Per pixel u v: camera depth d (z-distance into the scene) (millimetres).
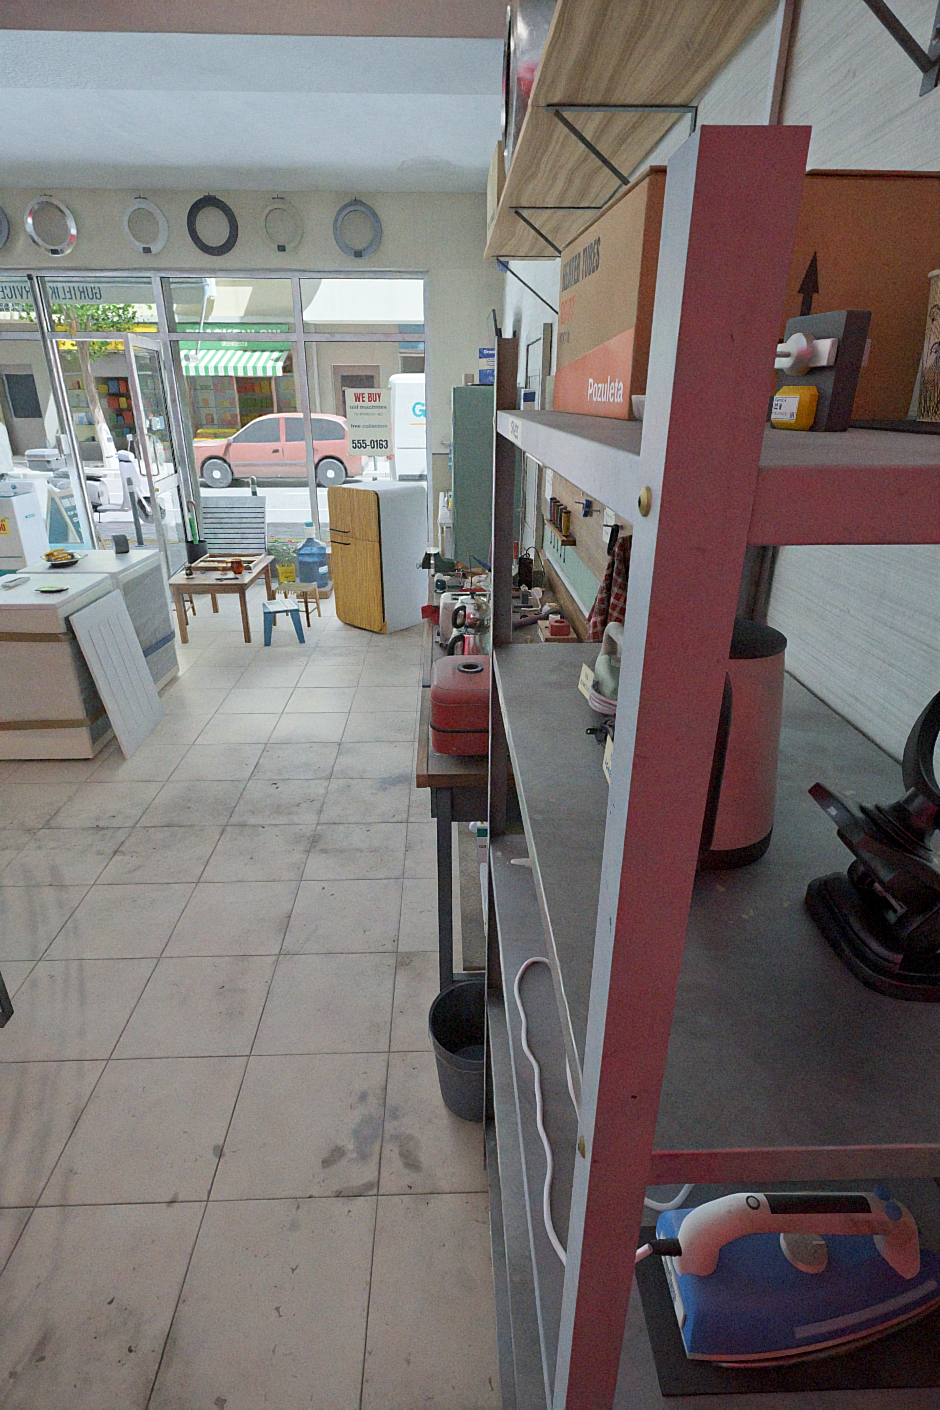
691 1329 620
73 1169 1764
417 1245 1607
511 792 1867
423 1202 1691
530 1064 929
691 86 1411
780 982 532
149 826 3155
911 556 833
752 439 256
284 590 5760
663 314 257
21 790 3439
